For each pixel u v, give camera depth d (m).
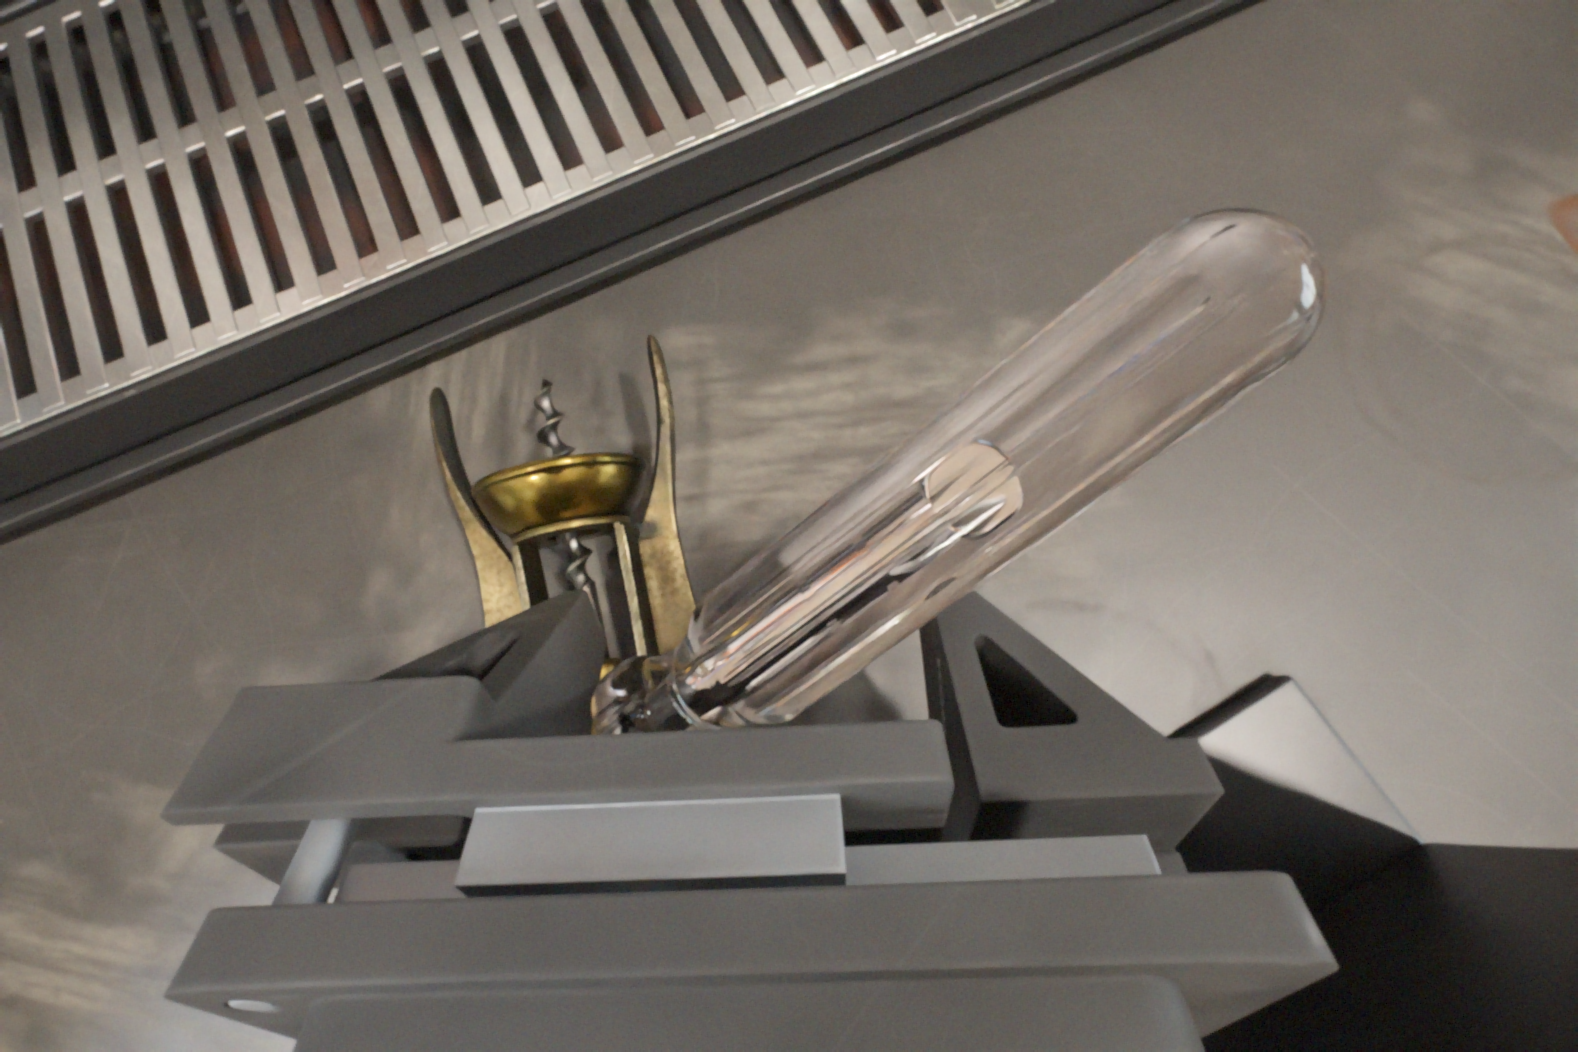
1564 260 0.185
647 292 0.202
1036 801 0.093
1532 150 0.192
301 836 0.083
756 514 0.185
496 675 0.098
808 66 0.197
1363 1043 0.104
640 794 0.073
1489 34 0.201
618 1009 0.061
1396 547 0.172
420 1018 0.062
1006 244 0.197
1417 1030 0.100
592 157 0.175
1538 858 0.122
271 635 0.187
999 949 0.059
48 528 0.198
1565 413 0.176
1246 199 0.195
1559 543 0.169
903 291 0.196
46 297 0.179
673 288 0.202
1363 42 0.203
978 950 0.059
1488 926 0.113
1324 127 0.198
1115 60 0.208
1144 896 0.061
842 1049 0.058
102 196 0.183
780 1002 0.061
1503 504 0.172
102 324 0.177
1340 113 0.199
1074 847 0.072
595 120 0.198
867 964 0.059
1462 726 0.162
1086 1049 0.057
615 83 0.179
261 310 0.172
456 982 0.061
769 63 0.199
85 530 0.197
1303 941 0.058
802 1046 0.058
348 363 0.190
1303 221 0.192
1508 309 0.183
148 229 0.179
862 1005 0.060
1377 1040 0.103
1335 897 0.151
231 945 0.065
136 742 0.183
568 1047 0.060
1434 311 0.184
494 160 0.177
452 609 0.185
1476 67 0.199
